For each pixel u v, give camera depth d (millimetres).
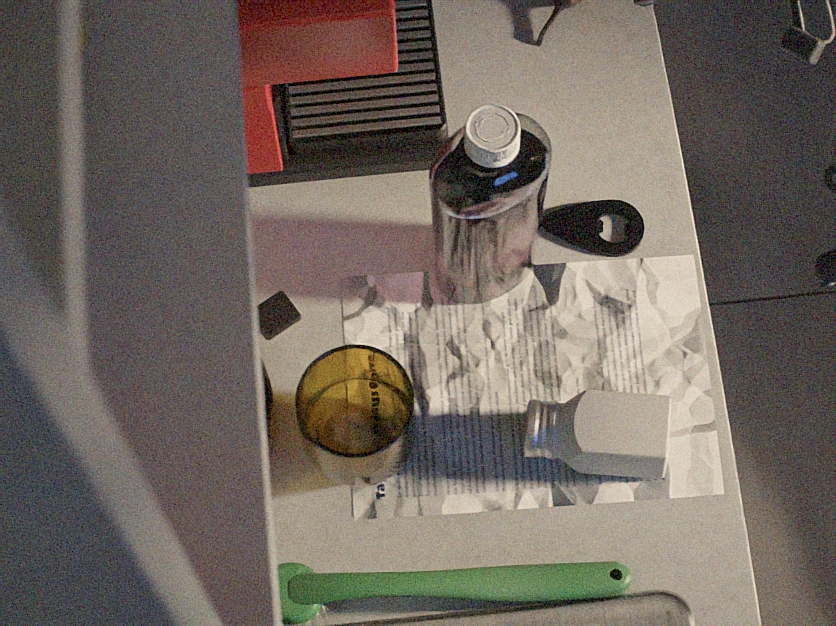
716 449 1214
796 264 2250
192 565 606
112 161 667
